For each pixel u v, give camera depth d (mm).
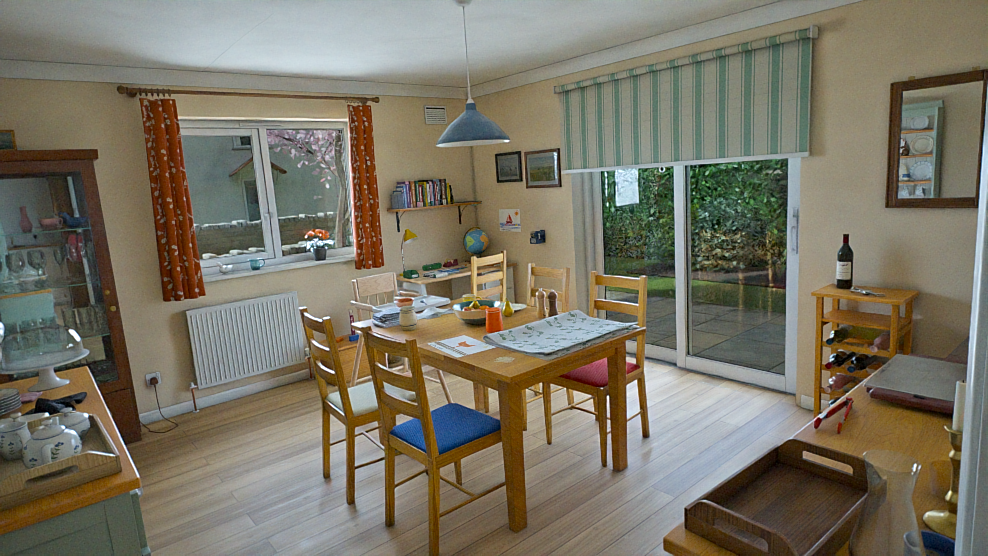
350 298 4916
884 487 1115
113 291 3485
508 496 2466
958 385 993
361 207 4770
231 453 3426
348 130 4674
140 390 3951
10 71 3373
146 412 3986
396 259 5178
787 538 1026
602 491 2747
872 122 3018
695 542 1043
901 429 1414
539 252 5118
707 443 3149
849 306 3242
